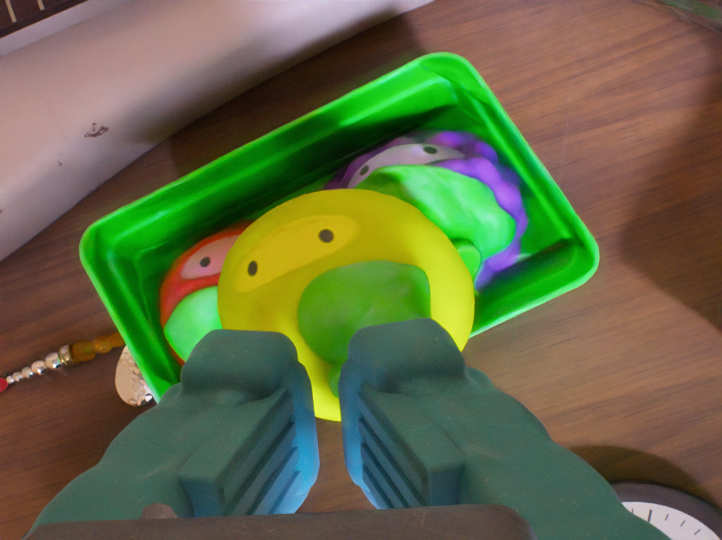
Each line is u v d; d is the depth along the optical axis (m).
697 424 0.275
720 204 0.283
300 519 0.061
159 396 0.254
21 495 0.312
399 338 0.154
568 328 0.286
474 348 0.291
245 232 0.218
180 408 0.153
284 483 0.156
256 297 0.202
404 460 0.136
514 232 0.246
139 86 0.282
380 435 0.146
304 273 0.197
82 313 0.317
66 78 0.286
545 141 0.296
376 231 0.204
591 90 0.295
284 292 0.196
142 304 0.271
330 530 0.059
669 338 0.280
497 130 0.257
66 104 0.285
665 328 0.281
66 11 0.279
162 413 0.151
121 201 0.320
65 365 0.311
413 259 0.203
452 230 0.240
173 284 0.259
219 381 0.152
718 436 0.273
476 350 0.291
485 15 0.305
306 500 0.294
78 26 0.288
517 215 0.249
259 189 0.277
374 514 0.061
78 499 0.127
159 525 0.061
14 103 0.288
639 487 0.262
